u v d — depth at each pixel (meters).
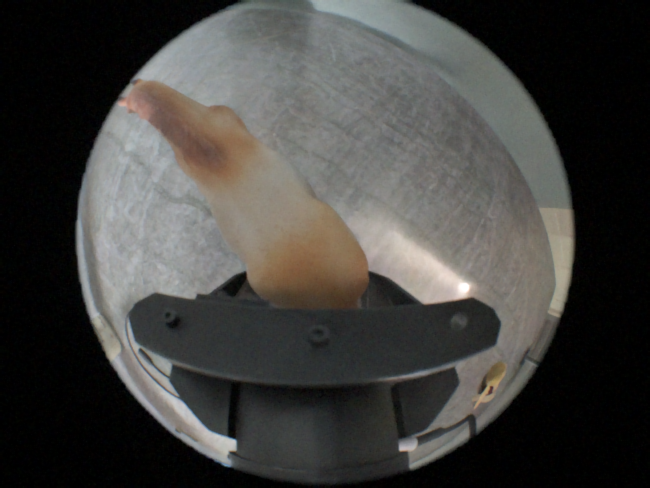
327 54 0.196
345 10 0.194
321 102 0.201
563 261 0.397
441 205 0.229
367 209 0.216
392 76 0.209
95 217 0.158
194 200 0.190
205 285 0.197
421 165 0.221
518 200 0.256
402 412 0.052
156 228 0.184
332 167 0.208
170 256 0.189
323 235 0.084
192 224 0.191
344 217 0.213
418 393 0.058
